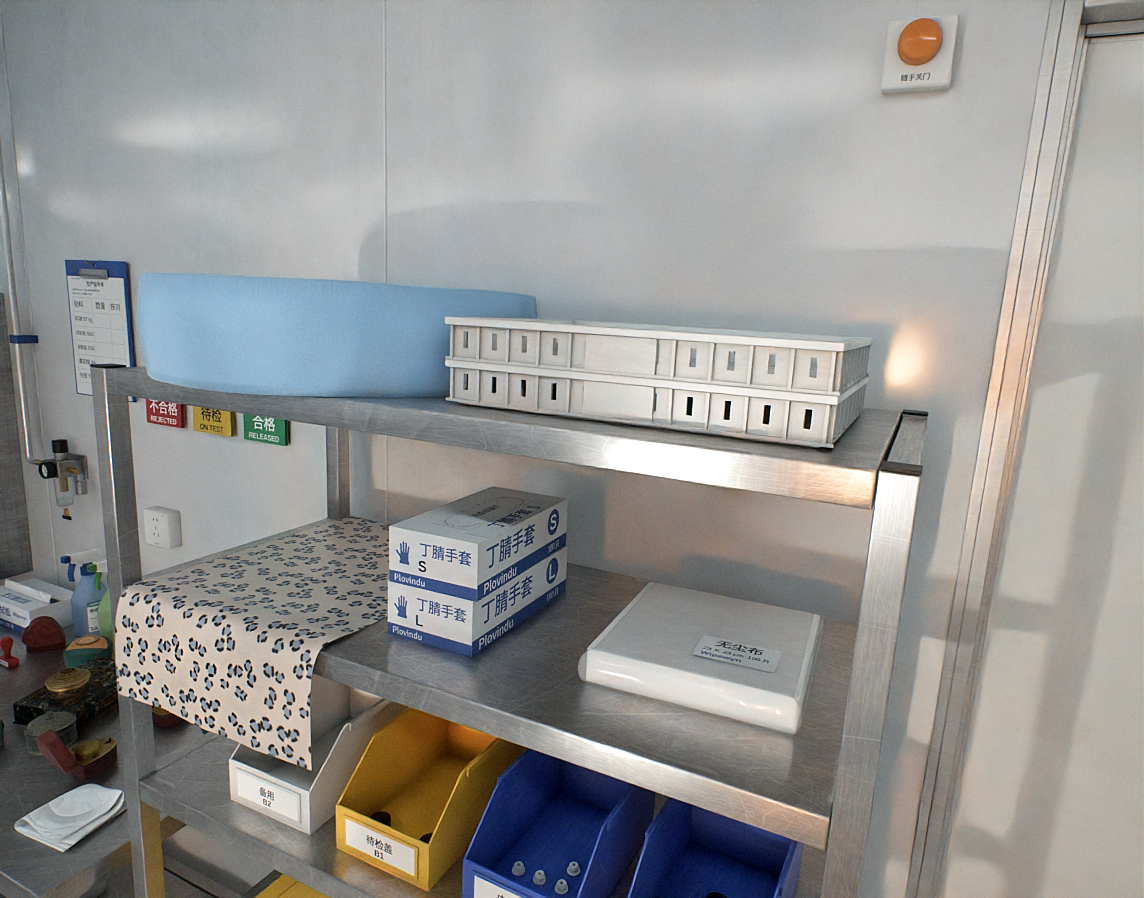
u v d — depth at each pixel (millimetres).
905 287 966
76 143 1654
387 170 1297
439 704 777
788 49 981
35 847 1120
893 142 945
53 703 1422
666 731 721
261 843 952
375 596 1007
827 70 965
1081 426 960
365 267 1353
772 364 901
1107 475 956
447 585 848
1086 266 929
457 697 765
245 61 1398
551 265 1187
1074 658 1007
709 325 1089
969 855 1111
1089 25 876
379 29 1257
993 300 925
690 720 743
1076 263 933
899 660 1048
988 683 1060
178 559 1736
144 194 1582
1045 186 878
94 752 1298
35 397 1886
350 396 783
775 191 1018
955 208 927
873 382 1002
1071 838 1045
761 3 987
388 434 748
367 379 784
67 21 1601
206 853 1883
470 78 1196
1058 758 1036
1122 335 925
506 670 824
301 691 846
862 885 1127
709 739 711
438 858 897
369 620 932
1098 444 955
